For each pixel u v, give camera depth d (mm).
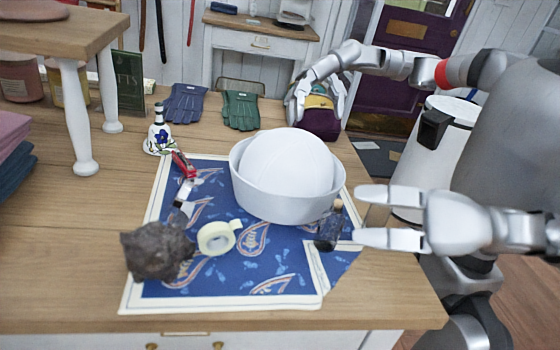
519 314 1556
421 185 1836
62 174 617
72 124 569
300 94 652
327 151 621
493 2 2418
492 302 1587
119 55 784
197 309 444
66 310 412
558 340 1474
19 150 571
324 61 668
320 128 883
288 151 579
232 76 2504
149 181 645
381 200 432
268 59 2463
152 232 440
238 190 602
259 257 538
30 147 597
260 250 550
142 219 560
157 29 2206
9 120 539
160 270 439
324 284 516
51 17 535
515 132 485
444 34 2510
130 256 424
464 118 1602
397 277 556
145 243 423
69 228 520
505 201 510
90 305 423
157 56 2360
